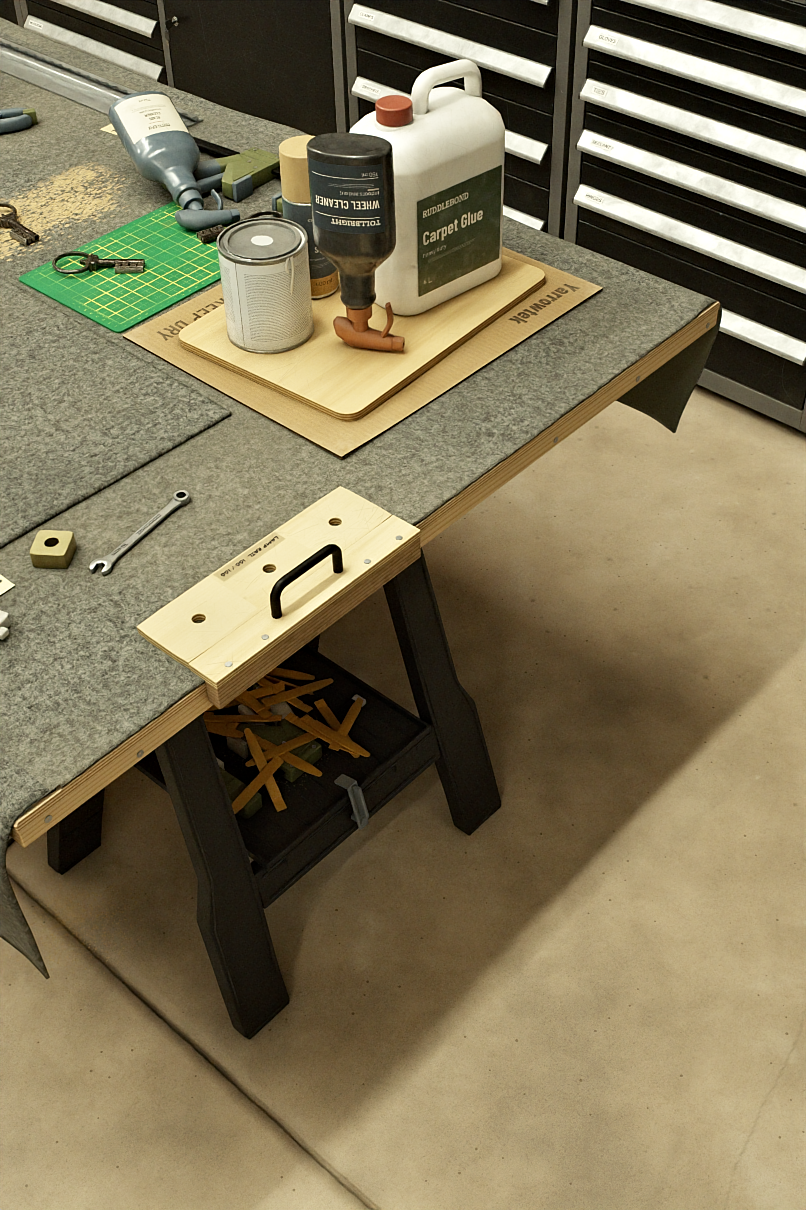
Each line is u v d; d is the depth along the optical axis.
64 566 1.503
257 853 1.918
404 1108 1.897
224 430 1.683
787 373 2.891
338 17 3.240
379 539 1.517
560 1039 1.968
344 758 2.038
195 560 1.512
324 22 3.282
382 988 2.033
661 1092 1.906
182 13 3.618
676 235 2.872
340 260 1.670
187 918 2.127
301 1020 1.998
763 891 2.142
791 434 2.986
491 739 2.377
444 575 2.681
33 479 1.612
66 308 1.894
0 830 1.270
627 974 2.041
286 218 1.799
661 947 2.073
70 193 2.138
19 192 2.145
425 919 2.118
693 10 2.576
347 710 2.087
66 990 2.040
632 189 2.919
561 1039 1.968
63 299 1.905
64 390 1.742
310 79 3.417
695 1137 1.858
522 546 2.738
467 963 2.061
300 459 1.638
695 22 2.612
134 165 2.077
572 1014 1.996
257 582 1.471
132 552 1.524
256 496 1.590
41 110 2.363
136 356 1.795
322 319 1.829
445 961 2.064
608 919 2.111
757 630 2.555
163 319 1.861
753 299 2.853
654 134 2.815
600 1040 1.965
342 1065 1.945
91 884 2.176
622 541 2.743
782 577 2.658
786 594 2.624
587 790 2.293
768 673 2.476
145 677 1.386
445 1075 1.931
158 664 1.399
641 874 2.170
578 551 2.724
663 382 2.044
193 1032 1.987
